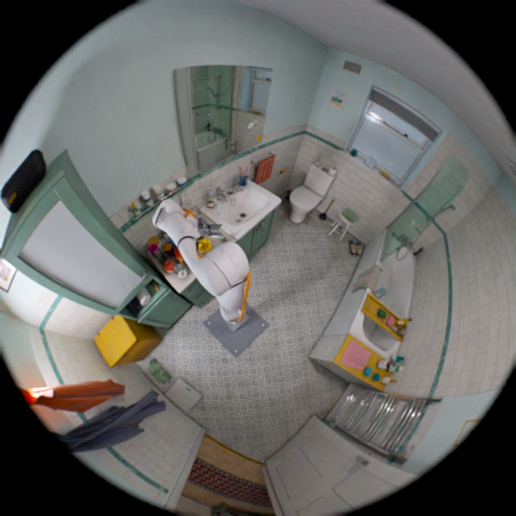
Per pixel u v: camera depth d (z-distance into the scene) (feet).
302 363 4.941
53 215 0.734
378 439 1.466
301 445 2.691
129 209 2.525
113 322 3.130
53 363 0.881
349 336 3.823
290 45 1.977
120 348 2.843
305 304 6.088
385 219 6.289
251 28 1.175
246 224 4.213
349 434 2.335
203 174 3.645
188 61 1.315
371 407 2.723
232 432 3.323
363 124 4.660
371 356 3.524
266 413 3.873
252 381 4.477
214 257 1.041
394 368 2.990
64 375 0.972
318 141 6.026
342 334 4.260
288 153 6.344
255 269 6.584
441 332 2.421
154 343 4.253
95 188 1.687
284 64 2.515
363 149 5.446
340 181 6.722
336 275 6.877
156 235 3.564
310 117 5.412
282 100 3.677
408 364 2.857
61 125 0.570
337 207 7.790
